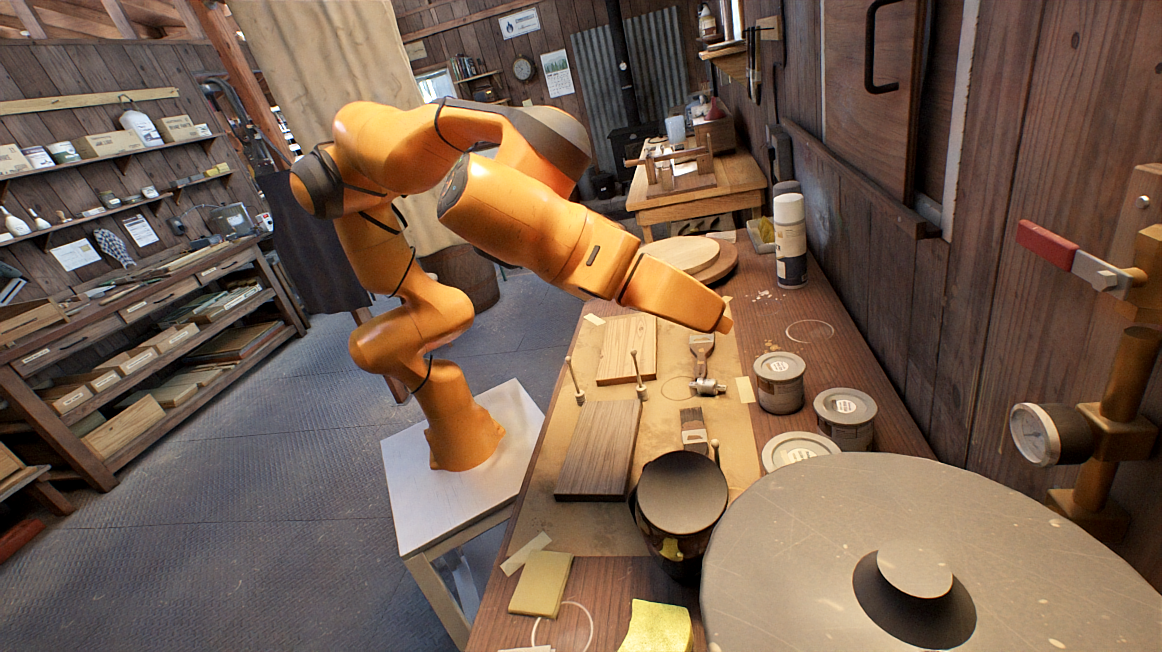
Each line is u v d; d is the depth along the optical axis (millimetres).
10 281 2856
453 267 3388
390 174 650
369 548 1888
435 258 3362
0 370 2325
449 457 1090
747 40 1629
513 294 3785
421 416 2607
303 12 1858
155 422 2974
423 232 2225
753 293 1185
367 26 1839
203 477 2574
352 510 2095
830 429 686
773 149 1471
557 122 523
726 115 2448
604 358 1050
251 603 1790
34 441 2816
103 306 2761
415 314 962
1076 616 105
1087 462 354
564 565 647
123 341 3388
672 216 2162
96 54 3462
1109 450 331
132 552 2189
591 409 908
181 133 3756
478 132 607
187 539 2177
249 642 1652
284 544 2011
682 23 4963
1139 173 314
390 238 894
